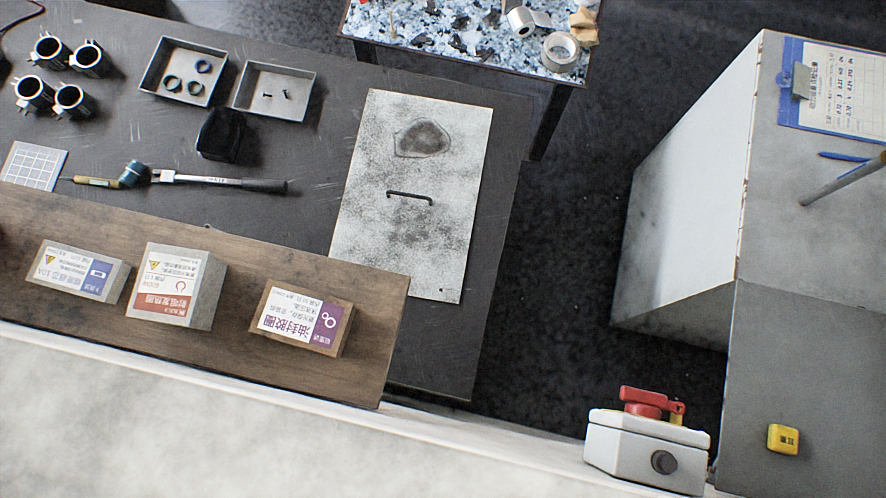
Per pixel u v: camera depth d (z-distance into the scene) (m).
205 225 1.284
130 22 1.420
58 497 0.452
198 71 1.376
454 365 1.214
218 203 1.302
